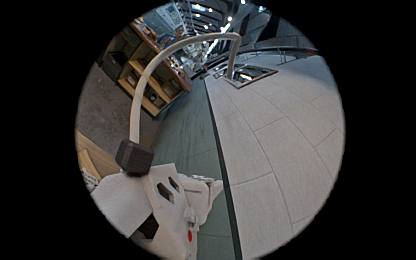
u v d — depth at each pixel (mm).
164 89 1122
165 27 2254
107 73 529
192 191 57
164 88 1110
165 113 1761
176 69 913
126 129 817
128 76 786
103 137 489
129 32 286
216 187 92
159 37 539
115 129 662
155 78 1018
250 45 1304
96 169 87
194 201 54
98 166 95
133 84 902
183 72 1160
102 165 108
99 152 111
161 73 1094
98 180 76
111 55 424
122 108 815
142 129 1077
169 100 1225
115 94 715
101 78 461
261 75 686
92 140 354
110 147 545
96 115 432
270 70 664
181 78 957
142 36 389
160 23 1717
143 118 1157
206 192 58
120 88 797
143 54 710
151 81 935
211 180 81
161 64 984
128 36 318
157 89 1020
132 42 401
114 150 582
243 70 1021
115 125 672
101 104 501
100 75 434
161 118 1583
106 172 112
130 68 739
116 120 698
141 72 770
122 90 833
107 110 584
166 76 1153
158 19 1372
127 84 840
